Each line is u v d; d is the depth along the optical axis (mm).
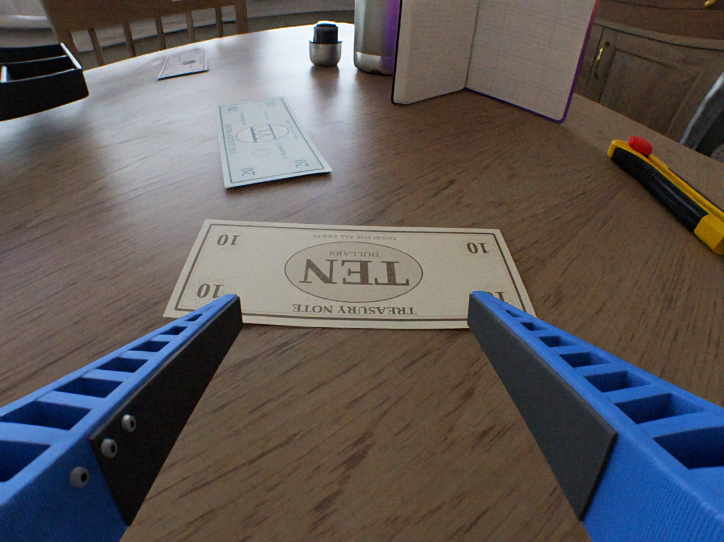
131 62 501
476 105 357
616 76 1076
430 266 175
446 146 275
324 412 122
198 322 90
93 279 158
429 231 194
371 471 108
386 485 105
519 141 297
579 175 263
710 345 146
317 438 115
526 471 108
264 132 276
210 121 294
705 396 126
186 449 108
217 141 265
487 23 332
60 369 122
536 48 316
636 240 207
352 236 189
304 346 141
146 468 55
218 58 475
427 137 284
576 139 321
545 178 252
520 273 177
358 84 379
